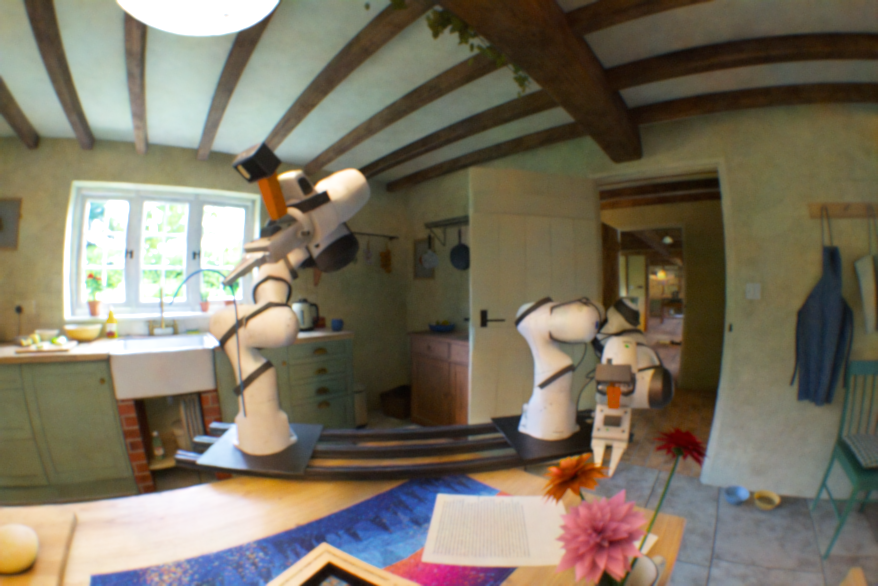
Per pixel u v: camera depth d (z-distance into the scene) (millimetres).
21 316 1049
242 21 397
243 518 507
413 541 505
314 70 1318
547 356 880
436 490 681
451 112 1823
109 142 1454
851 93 597
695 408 2610
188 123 1575
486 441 875
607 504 224
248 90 1388
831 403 925
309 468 697
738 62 819
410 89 1562
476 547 486
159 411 1780
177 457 632
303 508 578
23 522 200
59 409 959
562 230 1991
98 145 1396
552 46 889
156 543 360
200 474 1642
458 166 2541
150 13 301
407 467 735
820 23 436
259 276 857
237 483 625
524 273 1975
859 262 809
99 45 686
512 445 832
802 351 1083
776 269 1222
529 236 1973
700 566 855
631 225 3723
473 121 1840
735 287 1406
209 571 344
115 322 1523
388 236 3120
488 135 2137
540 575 403
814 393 977
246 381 727
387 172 2918
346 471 704
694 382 3143
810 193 1029
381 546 487
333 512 578
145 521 403
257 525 495
